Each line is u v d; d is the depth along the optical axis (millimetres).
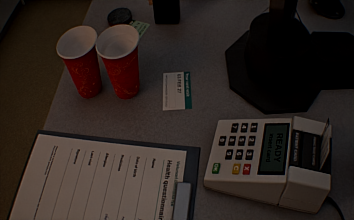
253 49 589
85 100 636
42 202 509
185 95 627
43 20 2088
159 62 683
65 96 645
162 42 718
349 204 479
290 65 564
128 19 758
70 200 510
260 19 618
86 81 600
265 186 459
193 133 578
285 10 537
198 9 782
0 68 1846
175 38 724
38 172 542
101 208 501
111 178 531
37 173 541
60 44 578
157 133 582
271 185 452
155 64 680
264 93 608
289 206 478
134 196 511
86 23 780
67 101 637
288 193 454
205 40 715
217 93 627
